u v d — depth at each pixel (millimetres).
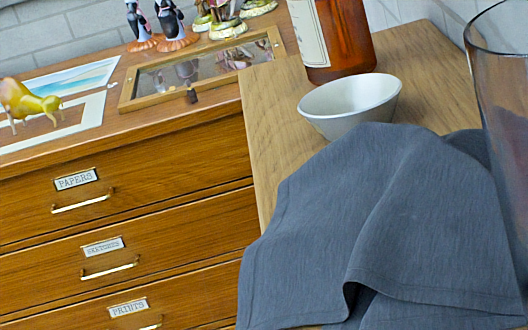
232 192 1593
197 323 1700
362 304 407
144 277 1652
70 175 1553
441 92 626
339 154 517
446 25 742
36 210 1577
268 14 1990
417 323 370
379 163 498
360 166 503
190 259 1642
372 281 385
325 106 621
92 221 1597
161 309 1681
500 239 395
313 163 523
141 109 1589
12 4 2049
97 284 1648
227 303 1687
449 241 402
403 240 409
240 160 1568
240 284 451
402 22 967
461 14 676
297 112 669
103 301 1664
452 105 599
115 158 1548
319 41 680
